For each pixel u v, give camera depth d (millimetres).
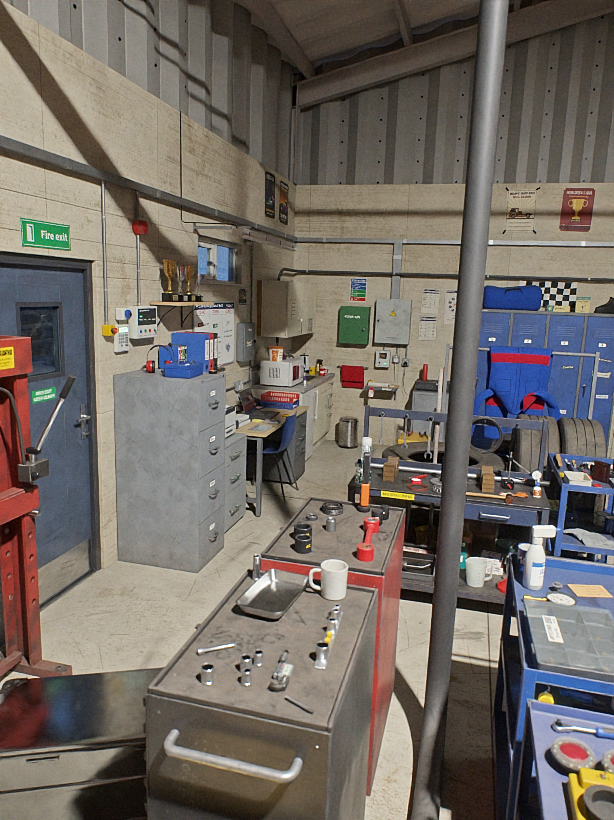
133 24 4092
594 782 1318
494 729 2511
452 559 2463
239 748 1339
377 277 7530
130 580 4003
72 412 3758
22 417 2773
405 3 6265
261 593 1824
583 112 6736
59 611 3592
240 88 5865
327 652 1499
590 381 6694
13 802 2096
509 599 2522
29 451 2748
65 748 2085
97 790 2149
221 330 5674
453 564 2469
